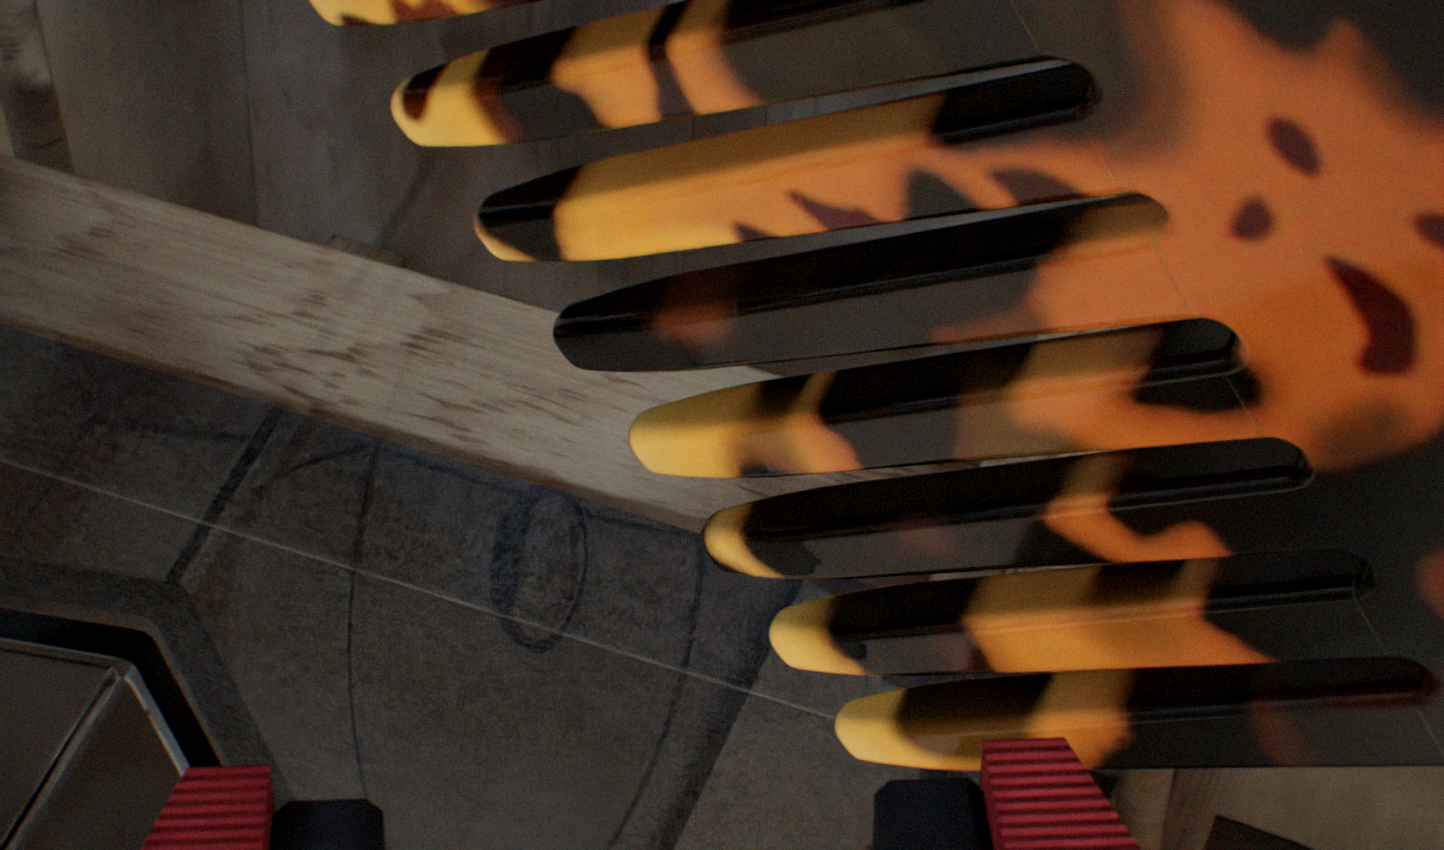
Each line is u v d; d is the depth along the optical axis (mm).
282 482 754
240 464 757
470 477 754
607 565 738
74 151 1490
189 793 63
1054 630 181
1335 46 144
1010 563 178
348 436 763
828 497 184
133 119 1458
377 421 791
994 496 176
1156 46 148
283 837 63
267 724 789
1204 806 1258
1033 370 168
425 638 751
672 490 777
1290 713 178
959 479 179
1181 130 151
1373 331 155
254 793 63
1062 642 181
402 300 815
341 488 752
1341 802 1490
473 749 766
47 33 1437
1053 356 168
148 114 1451
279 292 817
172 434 762
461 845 798
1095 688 187
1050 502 174
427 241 1443
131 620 783
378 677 762
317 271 821
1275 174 151
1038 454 171
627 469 781
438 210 1425
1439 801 1463
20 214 834
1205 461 169
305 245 826
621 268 1408
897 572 182
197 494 756
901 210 161
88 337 809
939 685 194
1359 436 161
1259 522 168
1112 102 151
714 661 728
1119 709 185
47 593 788
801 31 155
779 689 725
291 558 757
